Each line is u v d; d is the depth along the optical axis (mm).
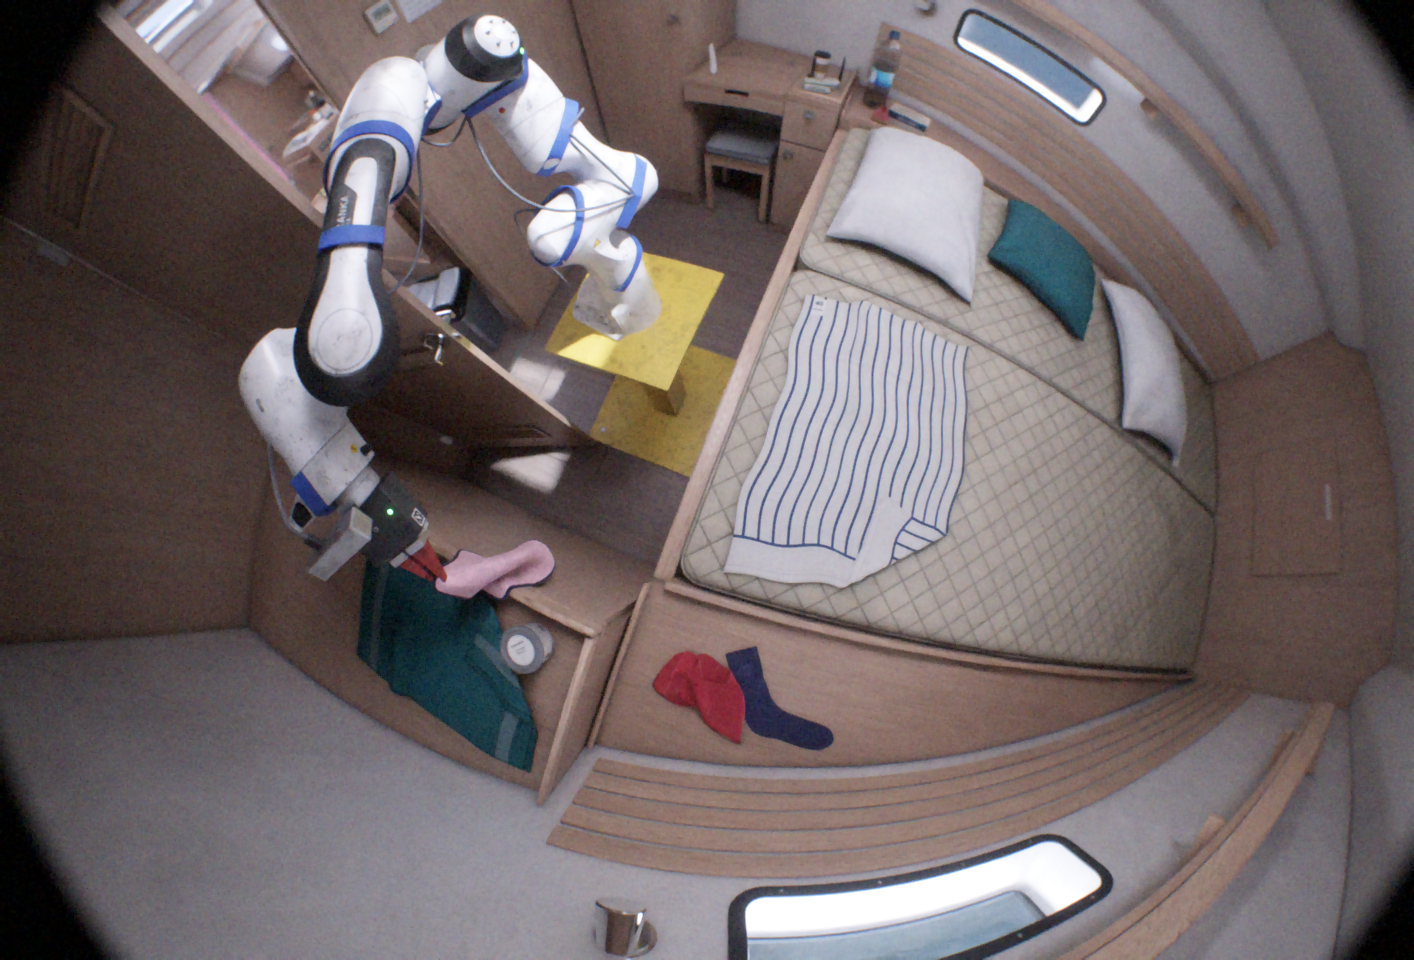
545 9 576
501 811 394
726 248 1645
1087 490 747
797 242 903
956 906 295
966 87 764
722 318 1584
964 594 715
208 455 345
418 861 227
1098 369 803
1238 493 638
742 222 1672
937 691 691
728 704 684
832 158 966
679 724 684
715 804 523
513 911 217
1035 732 664
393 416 979
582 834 392
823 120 971
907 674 699
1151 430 711
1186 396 806
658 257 887
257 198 144
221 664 290
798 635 713
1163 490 749
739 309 1592
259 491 521
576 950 188
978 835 374
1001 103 734
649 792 536
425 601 513
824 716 687
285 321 381
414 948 104
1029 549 727
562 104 360
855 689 695
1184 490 756
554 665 508
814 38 885
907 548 712
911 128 933
